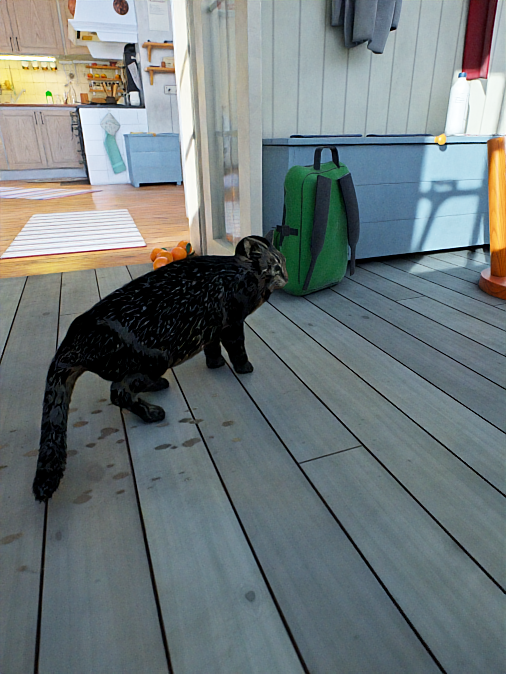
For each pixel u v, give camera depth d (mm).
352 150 1469
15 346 1073
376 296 1379
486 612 460
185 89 1657
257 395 856
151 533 558
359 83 1815
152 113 4875
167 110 4918
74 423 778
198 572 507
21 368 968
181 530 562
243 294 828
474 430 746
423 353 1013
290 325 1173
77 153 5911
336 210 1319
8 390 883
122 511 592
